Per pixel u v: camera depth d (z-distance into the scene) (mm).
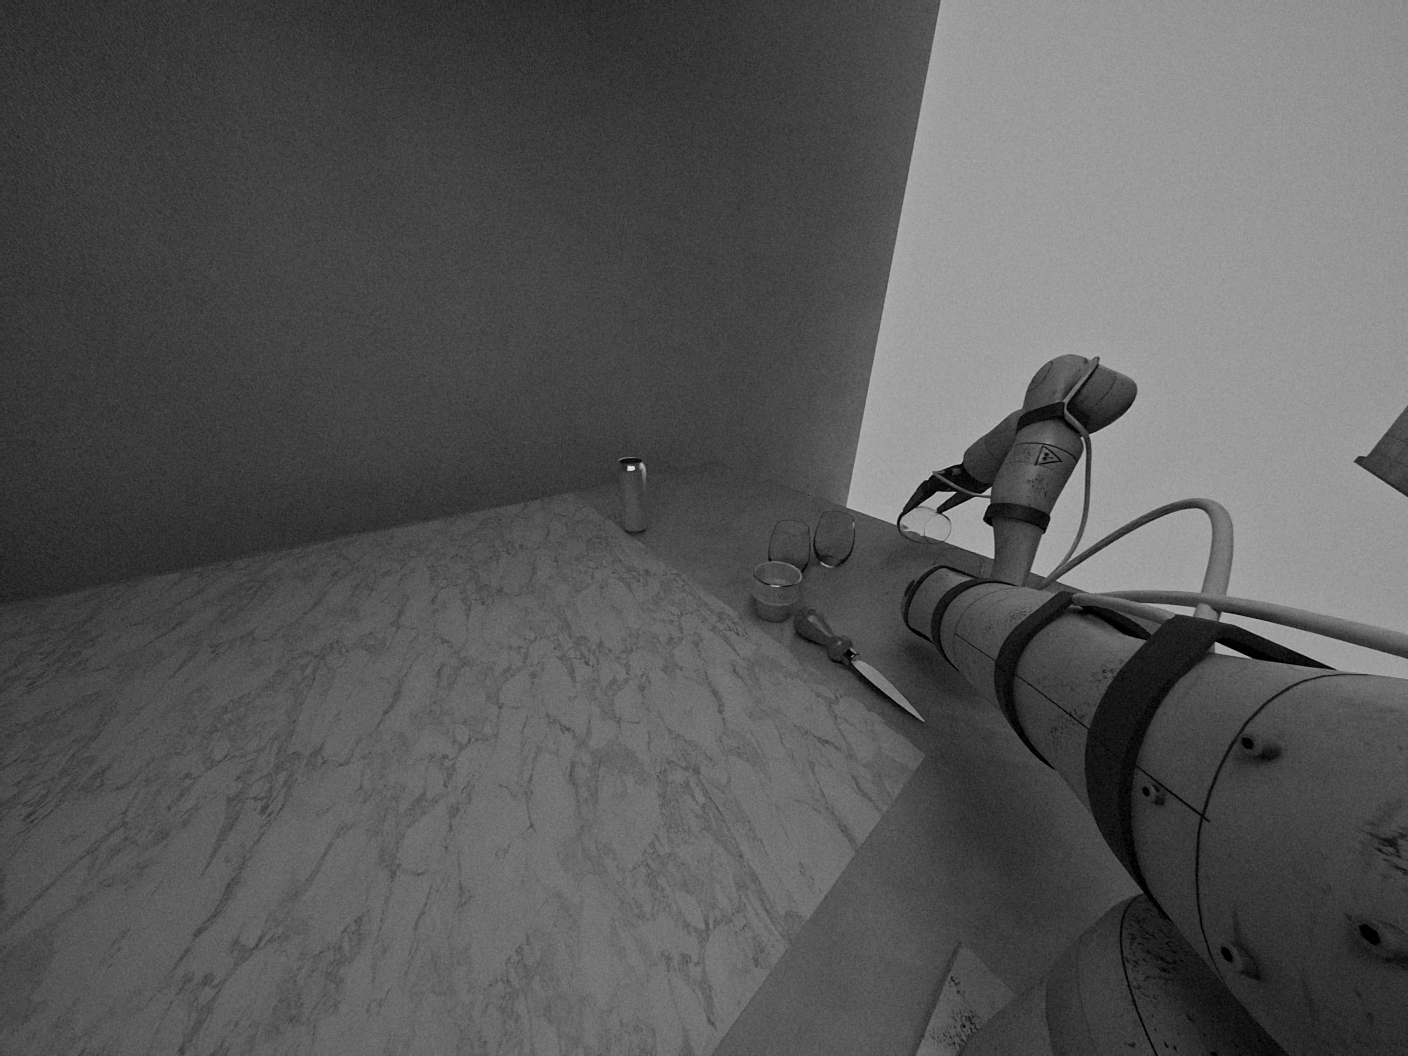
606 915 298
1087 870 336
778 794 384
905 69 1630
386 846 334
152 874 312
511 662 529
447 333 971
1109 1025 128
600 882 316
